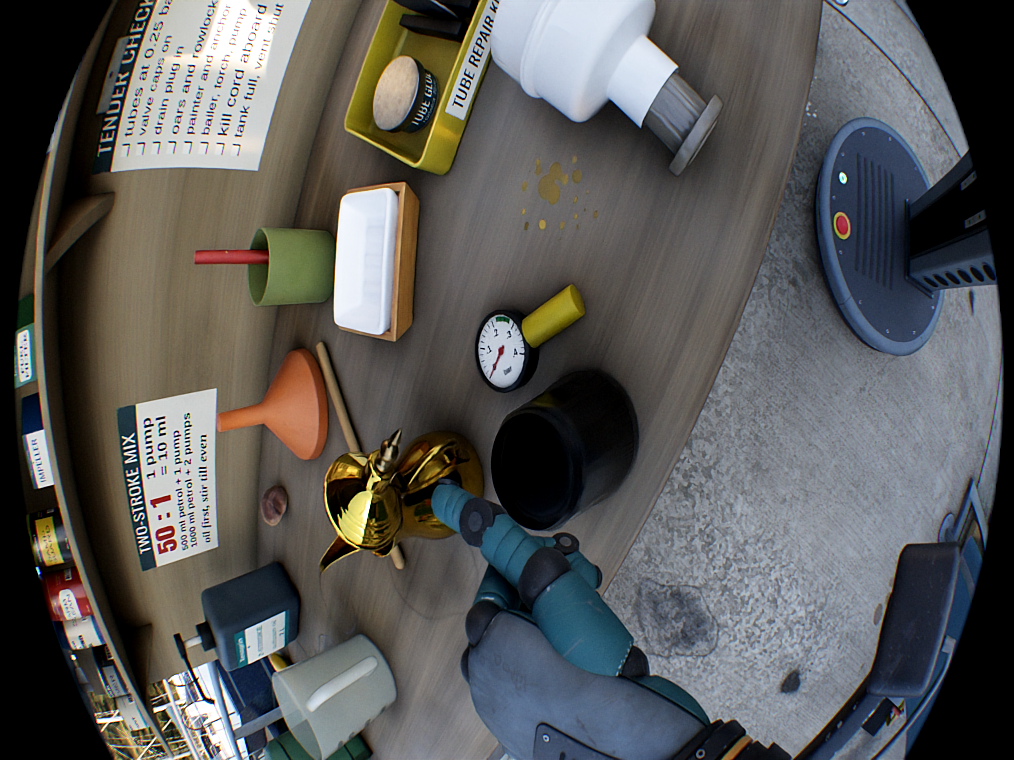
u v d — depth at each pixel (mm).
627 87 249
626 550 348
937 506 624
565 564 165
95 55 132
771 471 994
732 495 1061
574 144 341
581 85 243
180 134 355
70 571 259
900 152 516
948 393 601
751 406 1018
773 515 993
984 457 436
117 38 171
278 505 638
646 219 316
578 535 371
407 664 524
